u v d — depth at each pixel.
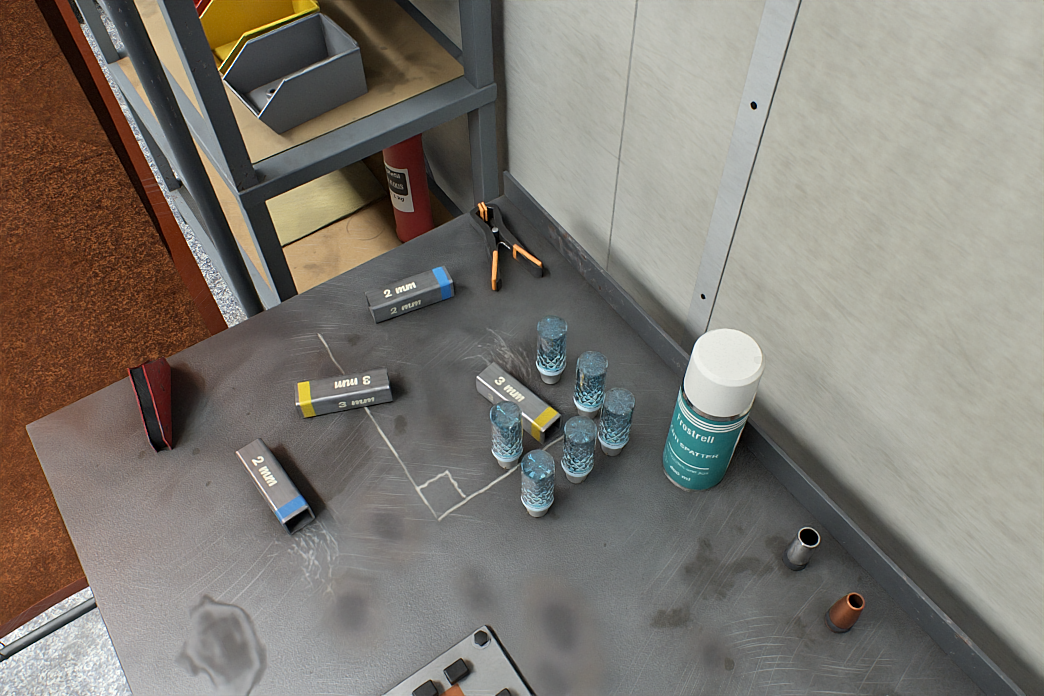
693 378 0.742
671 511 0.862
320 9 1.341
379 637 0.791
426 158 1.658
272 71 1.220
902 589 0.789
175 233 0.994
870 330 0.861
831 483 1.050
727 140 0.907
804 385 1.000
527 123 1.278
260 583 0.822
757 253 0.955
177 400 0.945
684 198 1.025
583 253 1.015
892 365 0.858
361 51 1.278
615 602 0.808
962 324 0.758
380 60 1.265
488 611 0.804
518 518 0.859
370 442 0.912
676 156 0.998
